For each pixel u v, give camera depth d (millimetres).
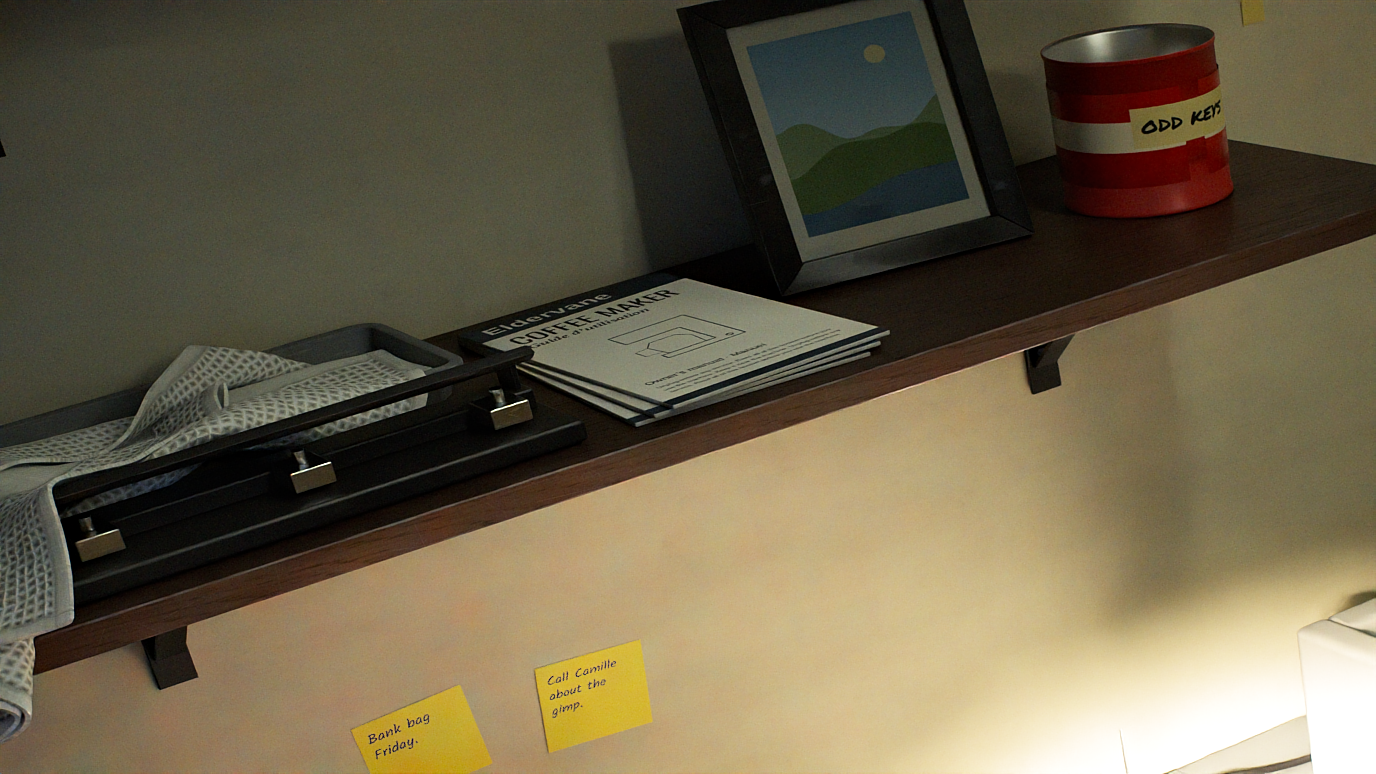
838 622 1743
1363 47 1809
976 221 1509
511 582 1601
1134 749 1927
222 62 1397
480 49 1471
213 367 1395
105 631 1173
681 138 1557
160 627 1186
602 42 1509
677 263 1585
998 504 1780
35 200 1371
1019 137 1684
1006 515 1787
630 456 1284
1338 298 1878
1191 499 1871
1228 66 1753
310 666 1549
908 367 1353
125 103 1378
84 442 1349
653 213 1564
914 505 1743
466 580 1584
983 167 1507
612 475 1283
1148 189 1520
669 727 1701
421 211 1486
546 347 1429
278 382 1415
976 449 1754
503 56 1480
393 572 1556
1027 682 1849
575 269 1550
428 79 1461
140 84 1379
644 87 1532
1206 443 1860
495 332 1470
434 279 1505
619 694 1670
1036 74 1674
